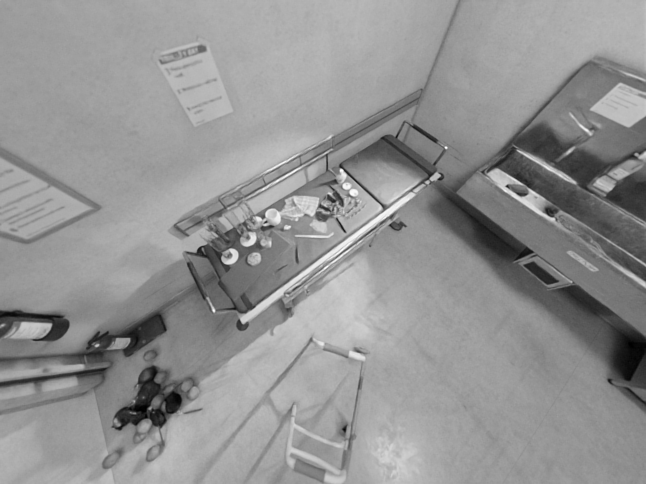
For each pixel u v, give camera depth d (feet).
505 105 5.428
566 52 4.209
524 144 5.351
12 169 2.483
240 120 3.802
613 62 3.822
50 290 3.843
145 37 2.416
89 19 2.104
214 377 5.735
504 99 5.378
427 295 6.671
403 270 7.049
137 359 5.943
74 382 5.080
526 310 6.439
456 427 5.214
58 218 3.117
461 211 8.085
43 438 5.186
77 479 4.853
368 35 4.188
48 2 1.908
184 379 5.720
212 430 5.232
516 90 5.105
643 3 3.348
